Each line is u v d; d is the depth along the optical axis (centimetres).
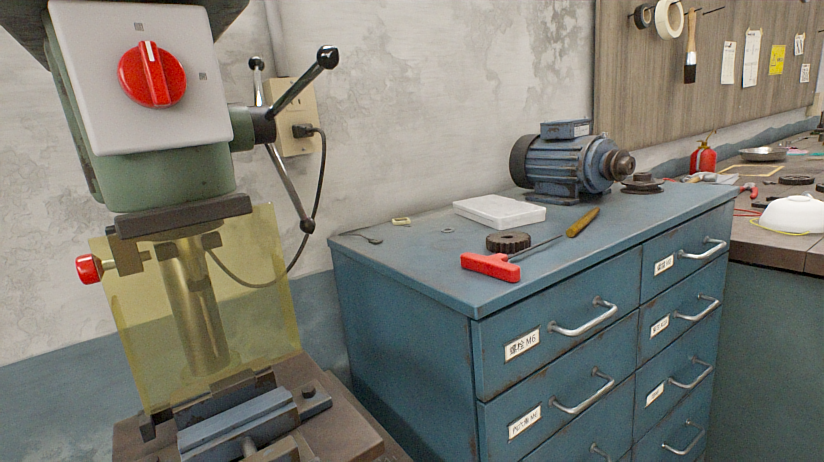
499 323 47.3
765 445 92.8
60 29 22.3
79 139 30.8
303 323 78.4
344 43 73.5
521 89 100.3
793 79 197.0
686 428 87.9
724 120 161.3
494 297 45.7
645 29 120.1
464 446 53.9
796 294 81.7
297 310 77.2
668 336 74.5
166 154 27.4
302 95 66.5
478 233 69.1
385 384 71.1
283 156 66.7
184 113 26.1
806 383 83.8
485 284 49.1
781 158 155.2
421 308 54.6
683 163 154.9
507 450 52.5
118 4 23.5
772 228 89.2
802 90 207.1
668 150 146.7
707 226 75.8
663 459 83.4
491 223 71.2
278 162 40.5
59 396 58.9
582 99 114.3
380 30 77.0
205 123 26.9
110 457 63.9
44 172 53.9
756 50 166.7
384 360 68.9
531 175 87.0
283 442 31.2
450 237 68.6
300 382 44.3
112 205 28.3
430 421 60.3
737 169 151.3
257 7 64.7
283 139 66.1
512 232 62.3
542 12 99.9
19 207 53.1
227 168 31.5
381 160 81.8
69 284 57.3
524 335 50.1
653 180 84.7
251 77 65.9
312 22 69.8
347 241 72.8
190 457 30.8
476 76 91.8
